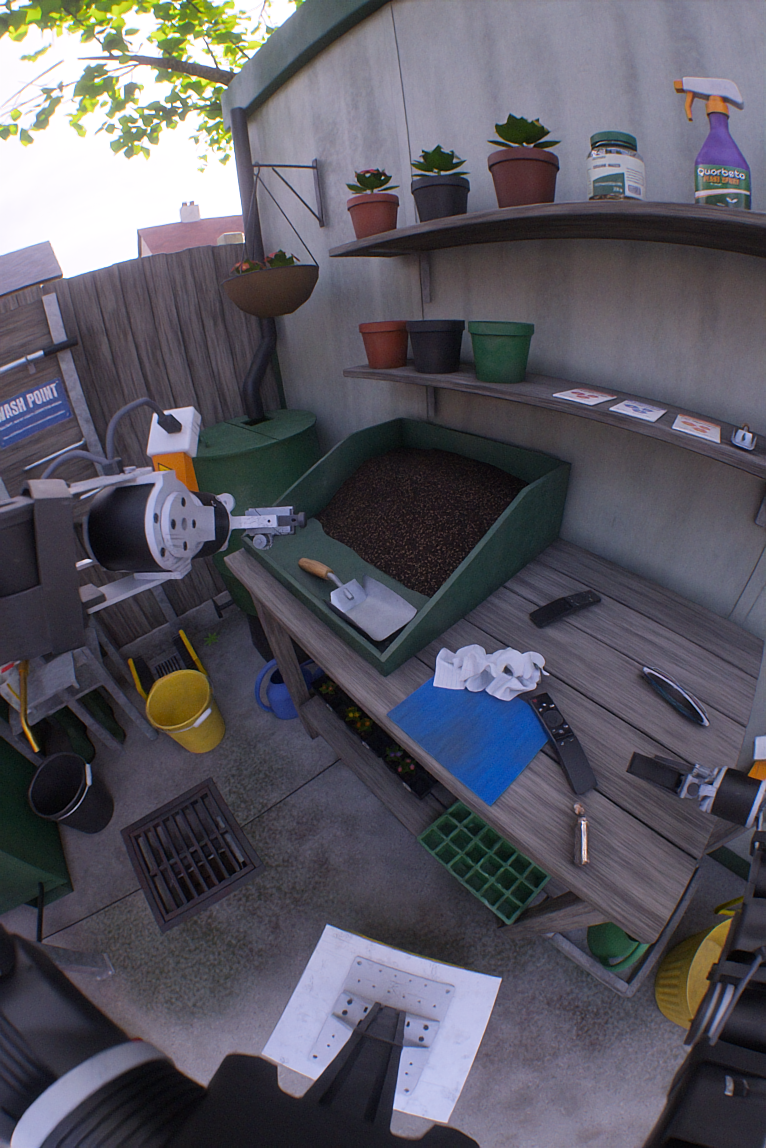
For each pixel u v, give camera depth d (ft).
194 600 6.279
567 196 1.608
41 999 0.232
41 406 3.396
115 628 5.477
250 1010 2.190
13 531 0.455
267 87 2.278
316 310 4.048
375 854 3.545
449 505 2.763
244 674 5.744
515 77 1.204
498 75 1.253
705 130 0.762
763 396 1.387
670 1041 1.303
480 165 1.842
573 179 1.505
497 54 1.127
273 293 3.004
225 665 5.914
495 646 2.173
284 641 3.708
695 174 0.797
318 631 2.412
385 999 1.500
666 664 1.868
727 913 2.083
